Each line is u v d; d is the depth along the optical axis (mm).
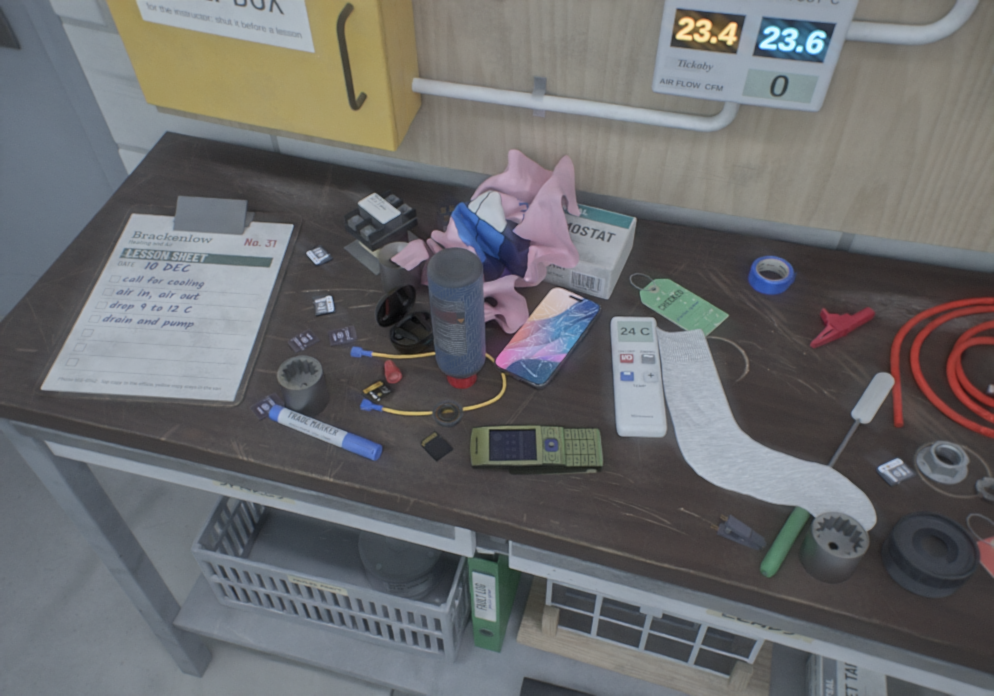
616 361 1018
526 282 1010
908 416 983
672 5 895
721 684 1459
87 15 1257
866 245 1168
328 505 1002
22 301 1118
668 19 906
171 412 1008
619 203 1224
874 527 901
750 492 924
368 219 1117
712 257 1142
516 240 1075
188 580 1847
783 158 1037
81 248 1175
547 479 941
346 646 1522
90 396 1020
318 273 1141
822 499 909
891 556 854
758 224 1188
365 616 1436
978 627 839
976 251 1134
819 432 972
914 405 992
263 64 1027
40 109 1446
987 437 965
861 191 1042
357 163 1309
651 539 895
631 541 894
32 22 1319
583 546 897
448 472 949
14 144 1527
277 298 1115
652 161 1088
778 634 974
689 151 1063
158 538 1909
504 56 1039
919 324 1064
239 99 1076
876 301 1088
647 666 1478
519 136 1116
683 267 1133
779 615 895
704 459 950
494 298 1107
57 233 1679
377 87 1003
